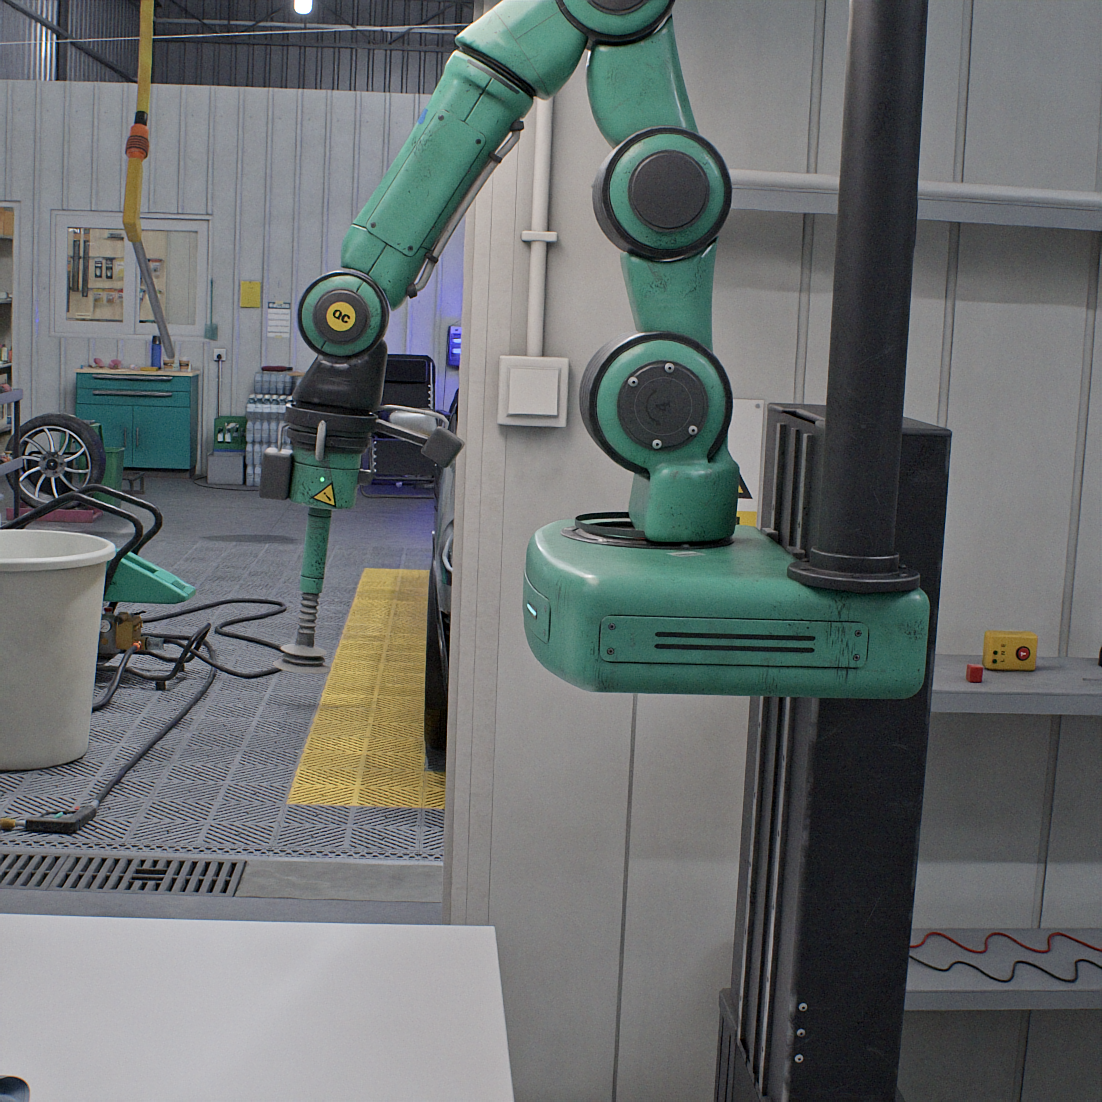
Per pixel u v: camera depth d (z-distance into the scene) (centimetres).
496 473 220.3
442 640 530.2
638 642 114.0
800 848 126.7
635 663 114.3
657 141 125.2
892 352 113.2
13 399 906.3
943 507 123.1
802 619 114.8
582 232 216.5
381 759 561.9
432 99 126.5
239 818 491.3
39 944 184.7
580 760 226.7
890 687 116.1
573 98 213.9
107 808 494.0
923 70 111.7
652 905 230.5
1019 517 226.0
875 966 128.0
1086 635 229.1
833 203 203.2
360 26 2469.7
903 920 127.6
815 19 214.8
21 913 407.1
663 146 125.1
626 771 227.4
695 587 114.4
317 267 1343.0
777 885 132.4
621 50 125.5
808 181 210.3
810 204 203.0
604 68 125.9
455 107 125.6
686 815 228.9
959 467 224.4
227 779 529.4
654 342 127.2
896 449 114.9
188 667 680.2
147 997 172.7
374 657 715.6
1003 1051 237.5
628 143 125.7
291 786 525.7
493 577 222.2
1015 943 226.1
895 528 123.0
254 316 1345.2
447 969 184.7
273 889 434.7
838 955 127.6
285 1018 169.7
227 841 472.4
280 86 2481.8
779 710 135.3
